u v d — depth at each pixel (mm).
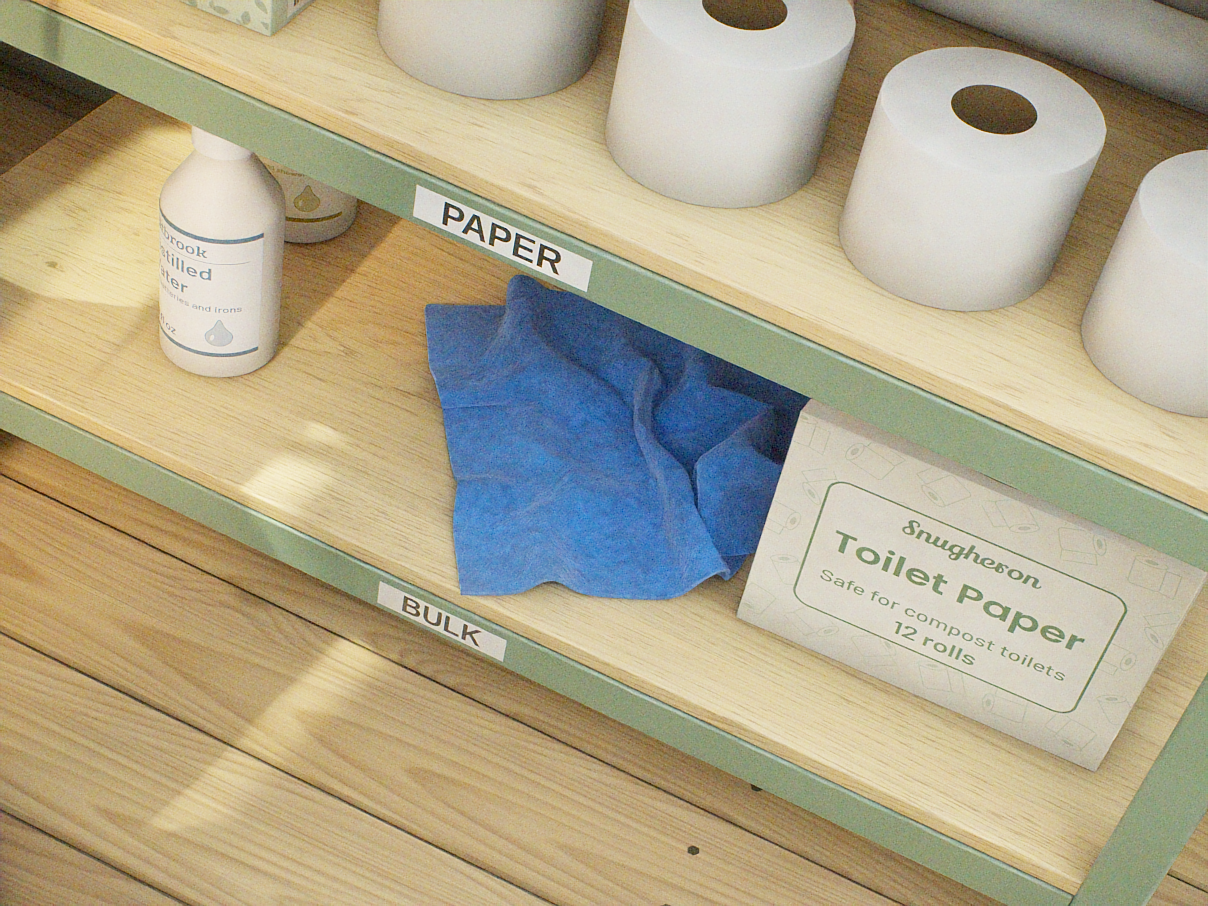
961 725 1549
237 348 1624
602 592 1569
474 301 1737
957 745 1538
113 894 1518
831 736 1527
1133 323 1224
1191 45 1389
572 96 1344
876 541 1471
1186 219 1198
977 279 1256
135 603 1672
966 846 1507
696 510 1584
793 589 1535
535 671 1578
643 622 1564
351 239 1760
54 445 1644
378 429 1640
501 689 1673
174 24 1331
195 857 1545
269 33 1334
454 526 1587
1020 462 1256
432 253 1764
